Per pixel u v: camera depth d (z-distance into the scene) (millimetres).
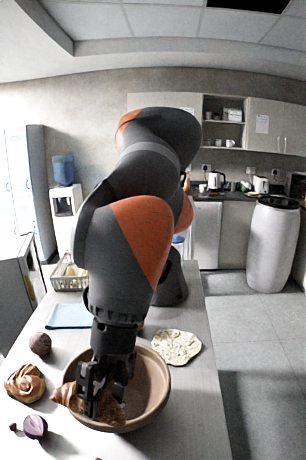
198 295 1186
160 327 987
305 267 2657
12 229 2880
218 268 3237
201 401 705
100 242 355
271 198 2591
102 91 2586
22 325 1699
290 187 2873
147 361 722
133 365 472
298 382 1730
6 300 1569
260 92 2686
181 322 1018
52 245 3339
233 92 2686
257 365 1891
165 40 1916
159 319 1029
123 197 465
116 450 554
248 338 2156
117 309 371
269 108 2519
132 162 448
